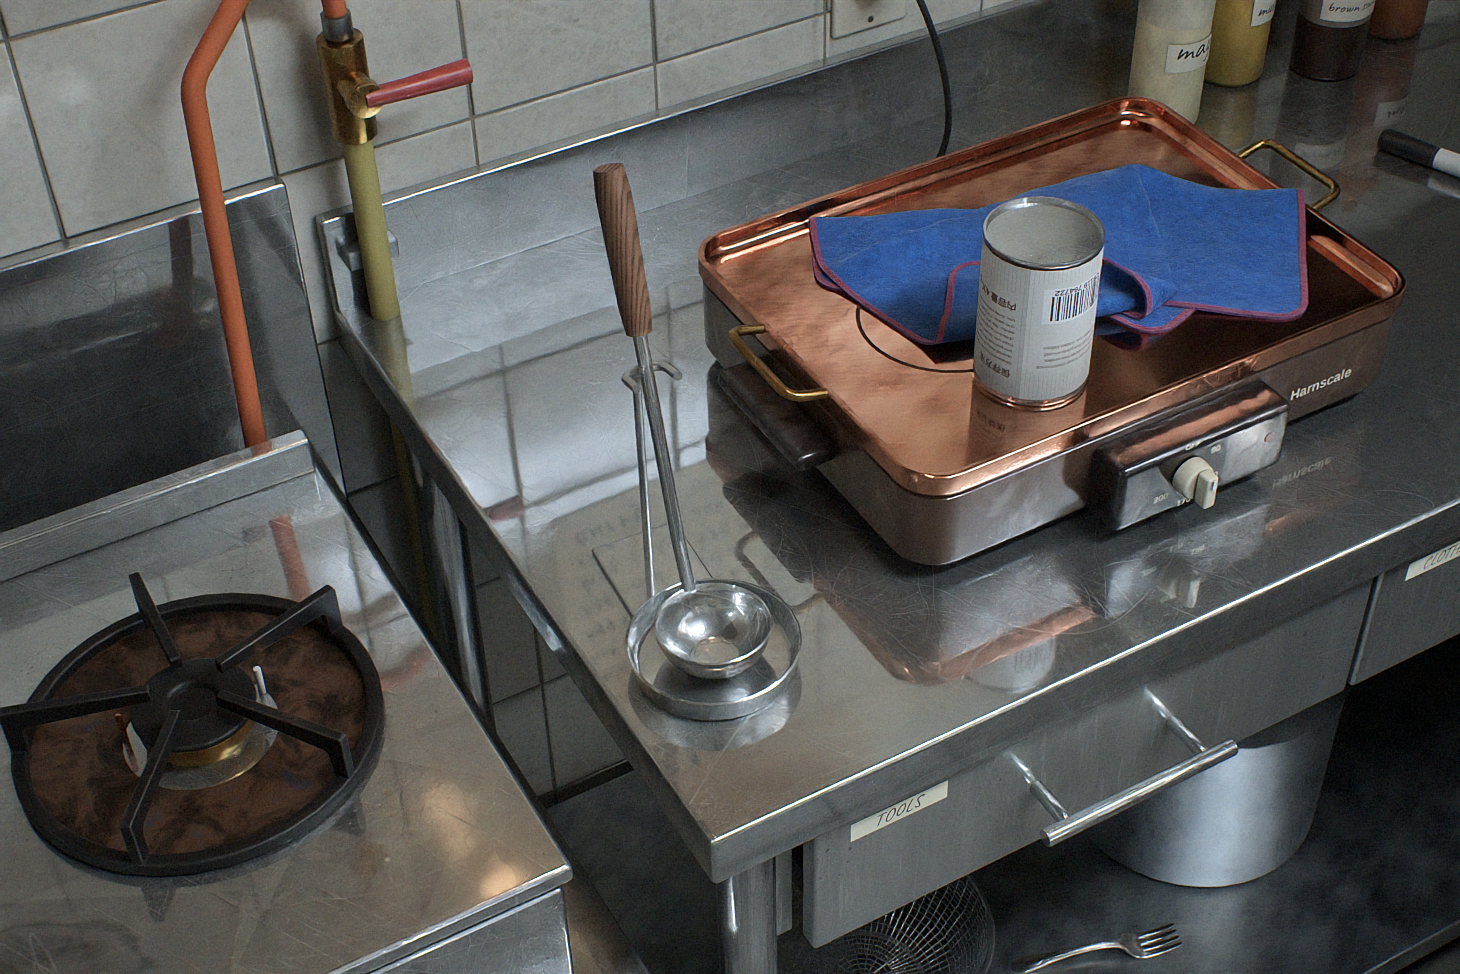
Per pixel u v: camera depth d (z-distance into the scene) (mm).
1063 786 1312
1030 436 1267
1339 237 1406
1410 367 1437
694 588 1234
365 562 1360
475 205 1522
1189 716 1341
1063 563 1294
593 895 1328
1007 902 1866
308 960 1120
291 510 1402
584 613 1270
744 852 1151
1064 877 1886
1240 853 1837
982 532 1269
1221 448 1294
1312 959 1812
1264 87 1729
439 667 1286
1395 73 1742
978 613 1262
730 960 1281
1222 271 1387
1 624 1324
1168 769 1294
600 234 1585
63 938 1135
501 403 1429
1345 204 1593
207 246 1427
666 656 1201
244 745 1240
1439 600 1423
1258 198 1434
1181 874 1858
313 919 1141
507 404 1428
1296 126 1681
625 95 1550
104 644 1298
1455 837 1911
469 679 1746
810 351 1337
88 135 1349
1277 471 1356
